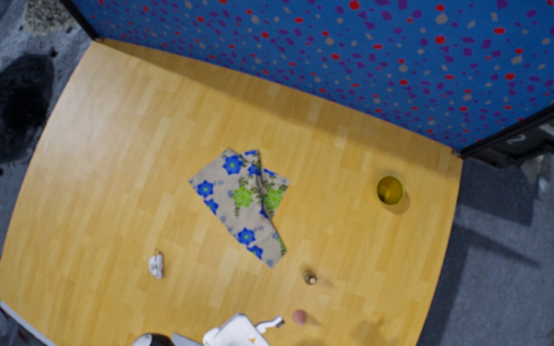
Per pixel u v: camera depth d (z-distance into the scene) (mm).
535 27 380
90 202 906
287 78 970
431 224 918
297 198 932
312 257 887
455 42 530
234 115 995
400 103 857
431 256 891
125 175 934
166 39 958
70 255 856
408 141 990
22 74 1813
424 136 995
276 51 835
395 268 881
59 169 930
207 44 916
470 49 526
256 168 913
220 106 1003
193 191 928
